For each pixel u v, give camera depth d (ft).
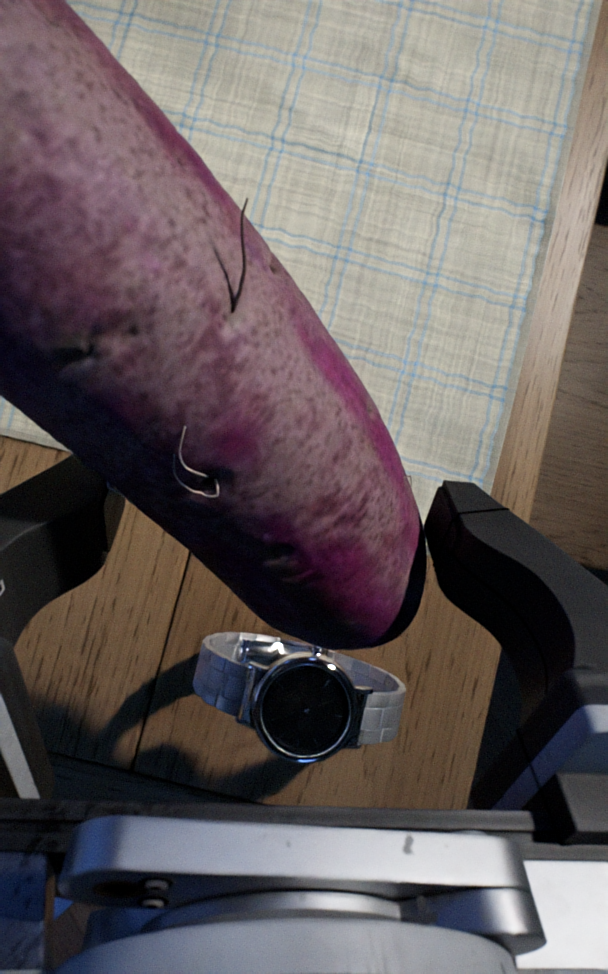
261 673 0.711
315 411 0.343
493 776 0.339
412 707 0.979
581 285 2.064
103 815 0.253
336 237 1.034
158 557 0.985
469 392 1.020
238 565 0.391
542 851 0.265
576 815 0.263
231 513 0.349
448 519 0.444
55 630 0.970
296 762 0.698
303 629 0.449
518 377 1.025
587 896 0.255
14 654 0.256
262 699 0.701
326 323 1.021
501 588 0.410
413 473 1.007
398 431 1.011
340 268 1.030
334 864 0.198
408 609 0.467
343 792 0.964
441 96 1.062
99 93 0.262
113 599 0.977
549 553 0.404
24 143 0.241
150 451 0.318
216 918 0.197
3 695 0.247
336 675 0.706
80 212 0.254
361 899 0.204
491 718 3.402
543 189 1.054
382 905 0.206
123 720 0.962
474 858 0.210
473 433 1.015
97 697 0.963
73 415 0.304
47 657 0.966
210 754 0.962
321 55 1.063
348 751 0.969
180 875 0.188
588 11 1.086
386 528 0.407
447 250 1.039
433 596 0.995
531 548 0.406
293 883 0.197
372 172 1.046
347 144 1.049
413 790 0.968
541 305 1.042
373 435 0.387
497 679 3.421
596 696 0.267
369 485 0.382
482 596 0.425
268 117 1.050
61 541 0.379
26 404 0.310
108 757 0.956
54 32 0.251
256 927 0.168
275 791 0.960
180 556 0.986
